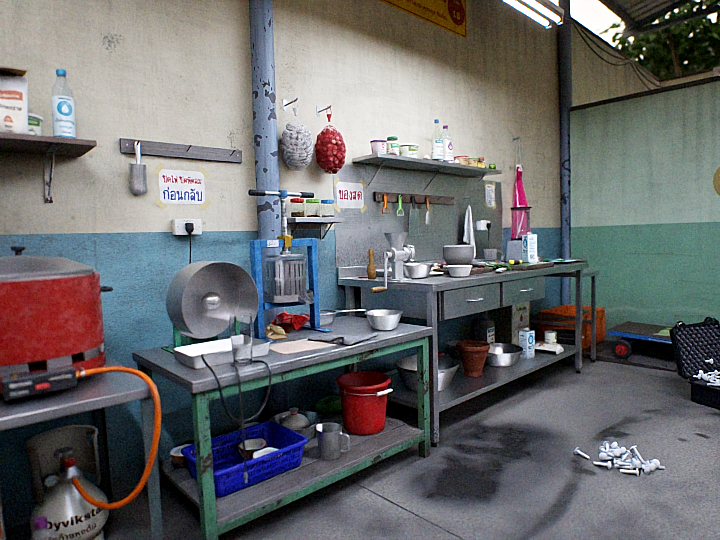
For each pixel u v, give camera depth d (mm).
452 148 3195
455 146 3465
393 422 2311
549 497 1837
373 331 2148
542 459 2157
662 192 3931
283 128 2470
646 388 3072
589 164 4362
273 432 2062
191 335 1782
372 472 2098
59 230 1802
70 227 1827
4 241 1683
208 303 1735
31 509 1760
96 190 1885
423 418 2209
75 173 1832
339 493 1929
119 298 1959
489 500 1836
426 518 1732
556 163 4557
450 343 3331
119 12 1913
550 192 4489
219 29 2211
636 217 4097
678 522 1627
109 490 1923
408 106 3111
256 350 1722
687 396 2885
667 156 3881
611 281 4294
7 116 1490
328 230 2619
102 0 1868
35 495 1488
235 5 2261
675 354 2865
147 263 2031
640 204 4065
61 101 1703
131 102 1962
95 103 1869
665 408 2707
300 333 2155
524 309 3565
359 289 2870
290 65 2485
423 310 2386
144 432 1398
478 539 1596
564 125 4510
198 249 2184
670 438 2308
